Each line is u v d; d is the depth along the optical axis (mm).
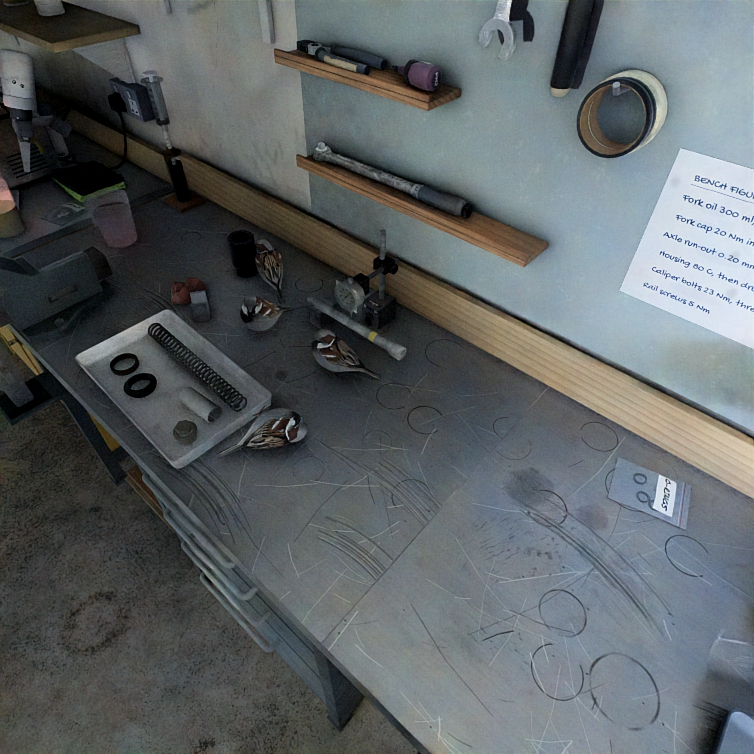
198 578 1644
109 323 1124
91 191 1522
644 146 669
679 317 761
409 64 775
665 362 815
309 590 734
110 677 1446
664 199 686
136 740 1346
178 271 1259
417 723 625
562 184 770
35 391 1152
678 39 585
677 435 877
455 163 875
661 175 674
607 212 748
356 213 1109
